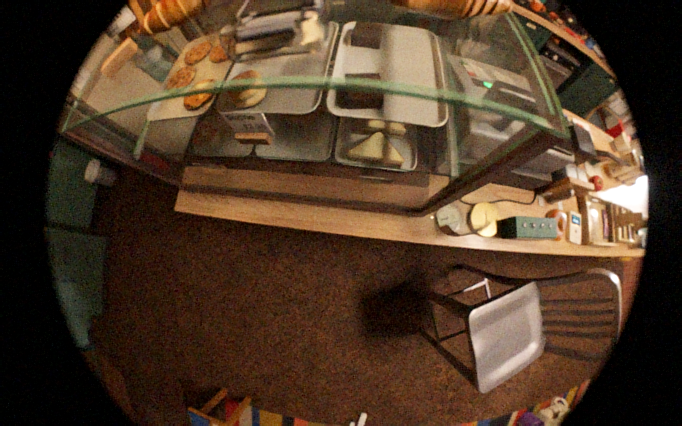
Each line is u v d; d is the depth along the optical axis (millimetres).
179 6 128
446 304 776
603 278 370
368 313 1331
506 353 584
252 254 1437
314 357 1278
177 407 1156
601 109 1600
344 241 1435
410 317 1313
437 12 125
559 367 1103
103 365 1188
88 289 1124
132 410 1081
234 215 547
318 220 536
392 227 526
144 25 125
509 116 123
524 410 1046
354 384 1227
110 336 1286
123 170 1661
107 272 1434
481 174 234
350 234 526
